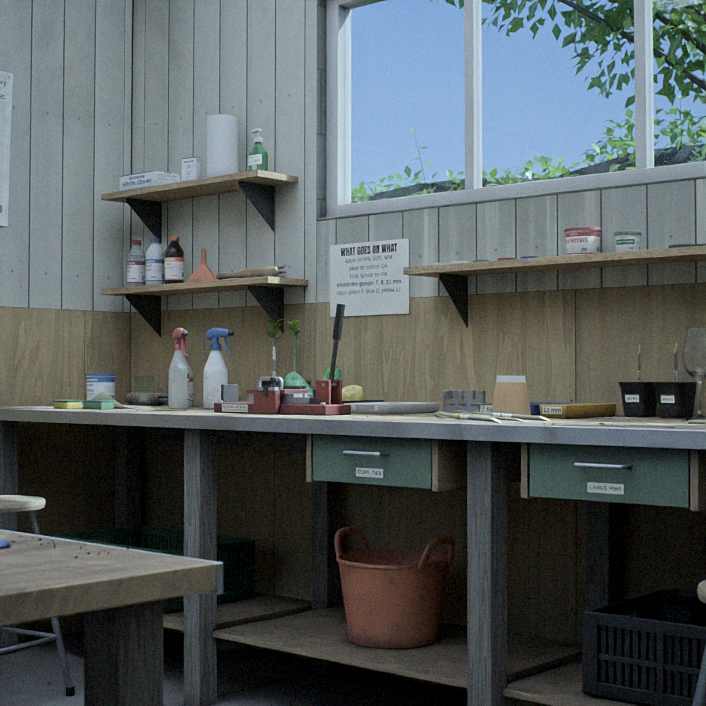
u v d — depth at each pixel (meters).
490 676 2.964
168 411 3.898
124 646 1.484
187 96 4.736
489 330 3.800
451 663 3.264
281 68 4.406
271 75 4.439
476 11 3.947
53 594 1.362
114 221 4.886
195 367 4.679
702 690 2.204
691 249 3.180
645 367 3.451
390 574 3.411
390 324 4.058
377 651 3.408
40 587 1.354
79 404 4.183
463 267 3.656
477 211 3.836
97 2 4.835
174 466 4.749
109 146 4.872
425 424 3.027
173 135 4.786
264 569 4.420
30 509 3.661
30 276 4.592
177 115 4.773
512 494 3.735
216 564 1.544
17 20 4.562
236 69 4.560
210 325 4.628
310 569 4.274
